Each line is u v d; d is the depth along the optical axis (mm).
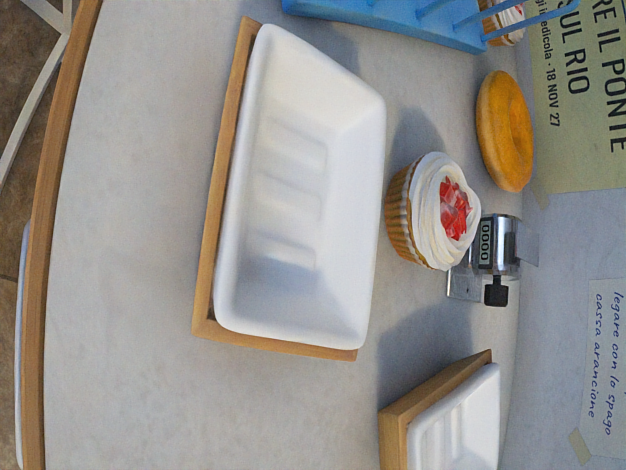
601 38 324
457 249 251
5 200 682
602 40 323
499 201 383
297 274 207
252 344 175
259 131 196
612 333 297
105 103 170
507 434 391
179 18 193
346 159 218
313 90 200
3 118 672
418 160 261
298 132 209
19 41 686
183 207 194
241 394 209
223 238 158
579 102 355
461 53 353
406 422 233
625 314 286
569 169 365
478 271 302
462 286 329
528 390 378
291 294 202
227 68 210
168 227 189
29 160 721
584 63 347
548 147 392
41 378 147
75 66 159
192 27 198
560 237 370
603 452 280
